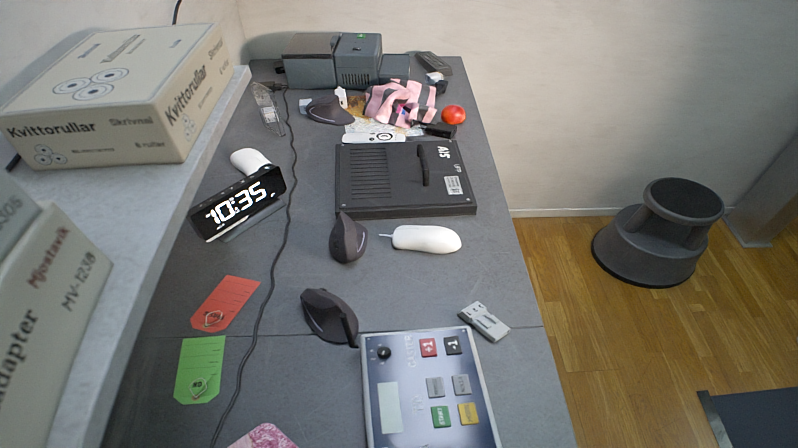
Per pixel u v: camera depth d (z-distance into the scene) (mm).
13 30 426
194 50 465
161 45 477
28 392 242
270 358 631
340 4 1210
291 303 698
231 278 729
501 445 555
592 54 1390
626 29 1312
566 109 1582
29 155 418
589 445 1374
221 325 666
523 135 1680
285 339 654
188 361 622
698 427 1414
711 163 1854
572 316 1718
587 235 2029
